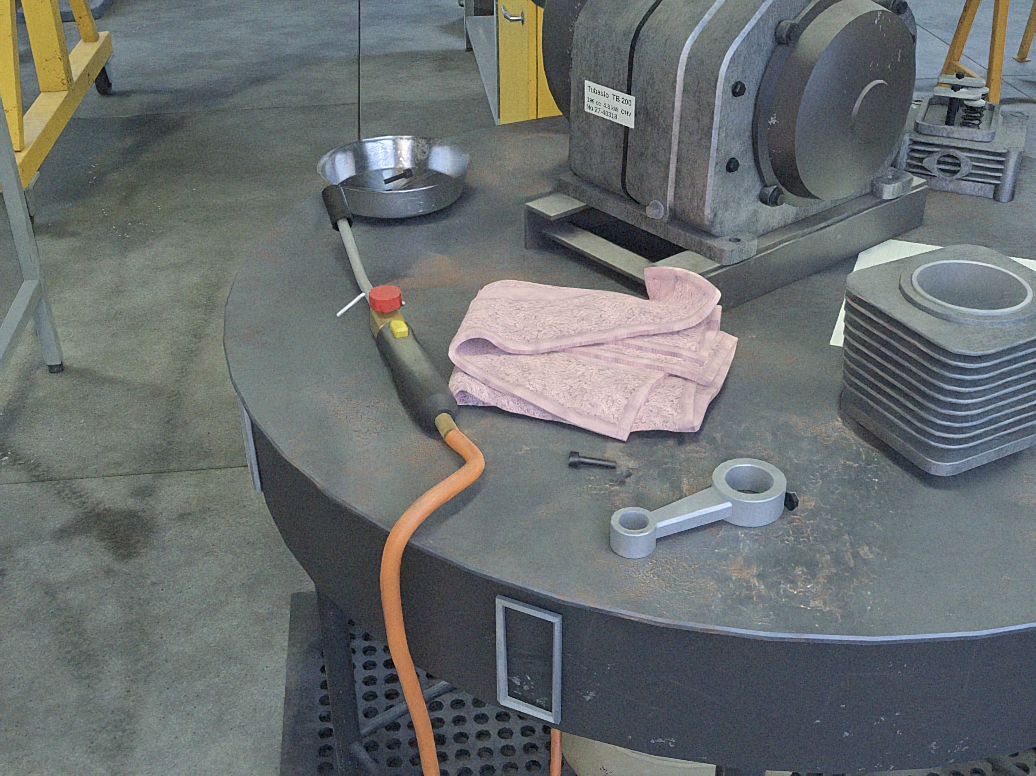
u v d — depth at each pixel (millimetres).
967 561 695
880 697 683
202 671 1693
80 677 1683
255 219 3067
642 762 1289
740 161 919
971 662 673
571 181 1050
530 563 698
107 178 3329
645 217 985
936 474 748
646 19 923
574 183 1046
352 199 1099
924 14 4790
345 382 875
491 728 1586
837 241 1023
